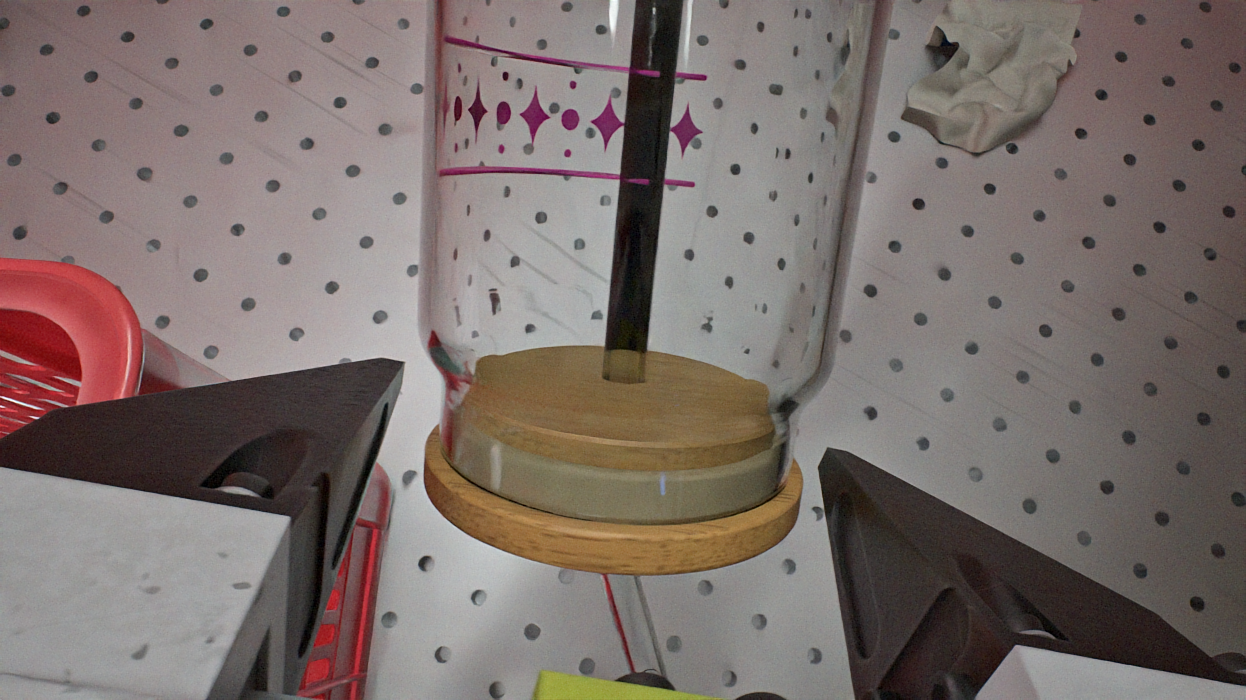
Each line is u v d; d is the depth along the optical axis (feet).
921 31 1.395
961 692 0.324
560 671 1.110
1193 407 1.247
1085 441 1.225
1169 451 1.227
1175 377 1.258
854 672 0.422
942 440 1.216
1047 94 1.303
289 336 1.212
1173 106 1.380
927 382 1.237
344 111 1.307
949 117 1.319
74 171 1.260
